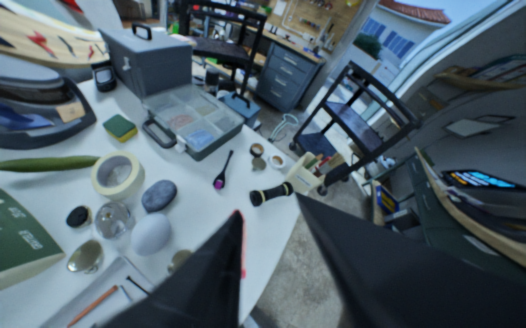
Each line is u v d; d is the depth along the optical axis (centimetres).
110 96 37.2
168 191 26.3
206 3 67.8
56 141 22.3
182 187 29.7
